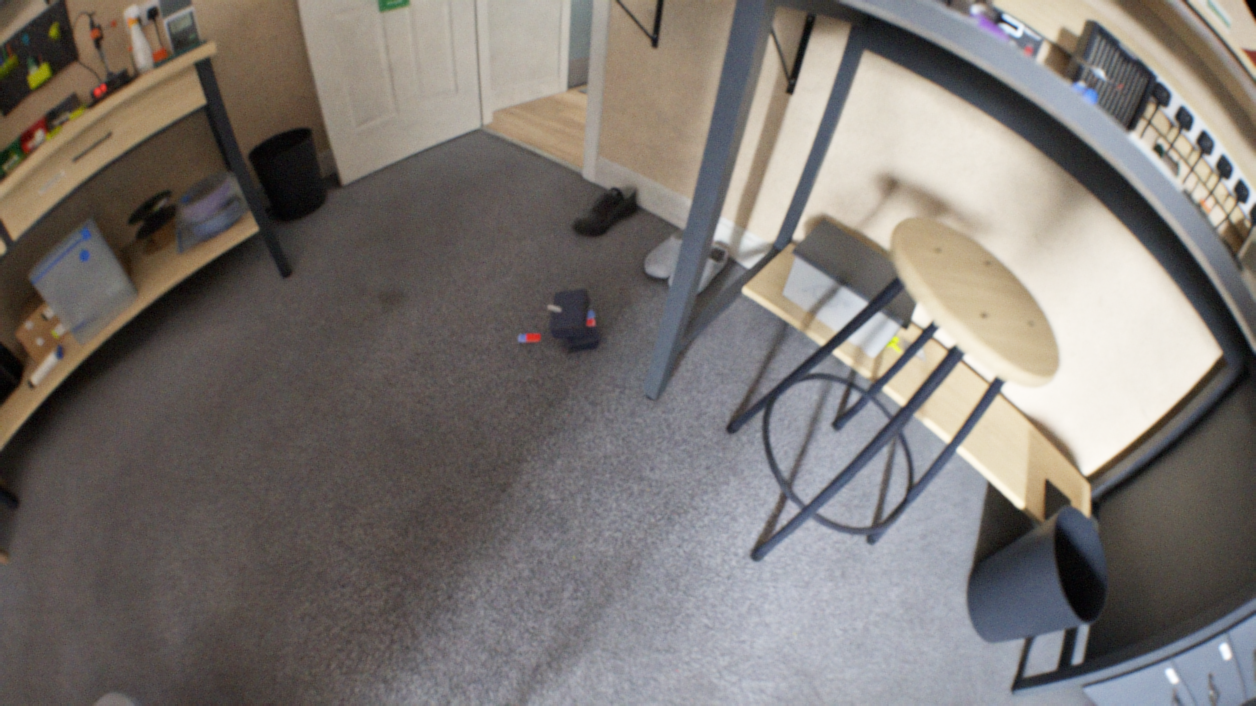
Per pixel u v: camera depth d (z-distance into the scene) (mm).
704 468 945
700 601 771
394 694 625
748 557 826
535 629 726
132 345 1037
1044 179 580
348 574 748
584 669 688
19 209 398
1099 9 235
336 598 716
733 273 1360
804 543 845
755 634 732
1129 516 519
